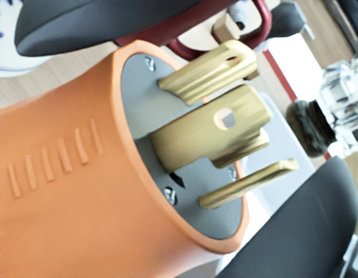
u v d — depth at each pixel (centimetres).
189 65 11.9
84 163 10.2
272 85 51.0
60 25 11.7
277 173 10.7
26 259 11.1
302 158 33.0
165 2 12.1
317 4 173.8
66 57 23.4
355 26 180.1
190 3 11.9
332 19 175.1
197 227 10.7
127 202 10.0
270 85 50.4
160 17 12.4
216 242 11.0
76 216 10.4
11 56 17.9
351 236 9.1
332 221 8.4
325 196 8.4
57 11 8.9
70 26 11.9
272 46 54.9
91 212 10.3
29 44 11.0
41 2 9.1
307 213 8.2
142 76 11.7
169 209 10.0
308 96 58.7
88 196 10.3
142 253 10.6
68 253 10.8
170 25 27.2
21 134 11.3
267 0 69.3
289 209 8.1
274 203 34.3
